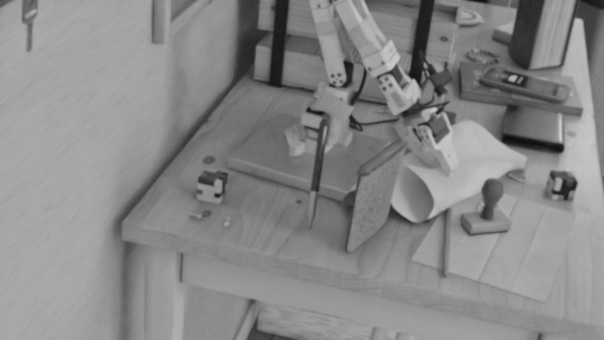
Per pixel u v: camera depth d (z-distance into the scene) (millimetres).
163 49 1217
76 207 1034
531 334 1106
